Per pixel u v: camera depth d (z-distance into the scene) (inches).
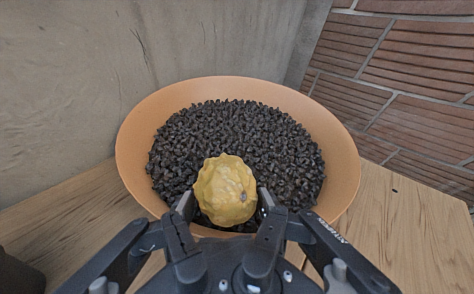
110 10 10.29
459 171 30.08
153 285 2.91
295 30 31.18
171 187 8.90
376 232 11.15
